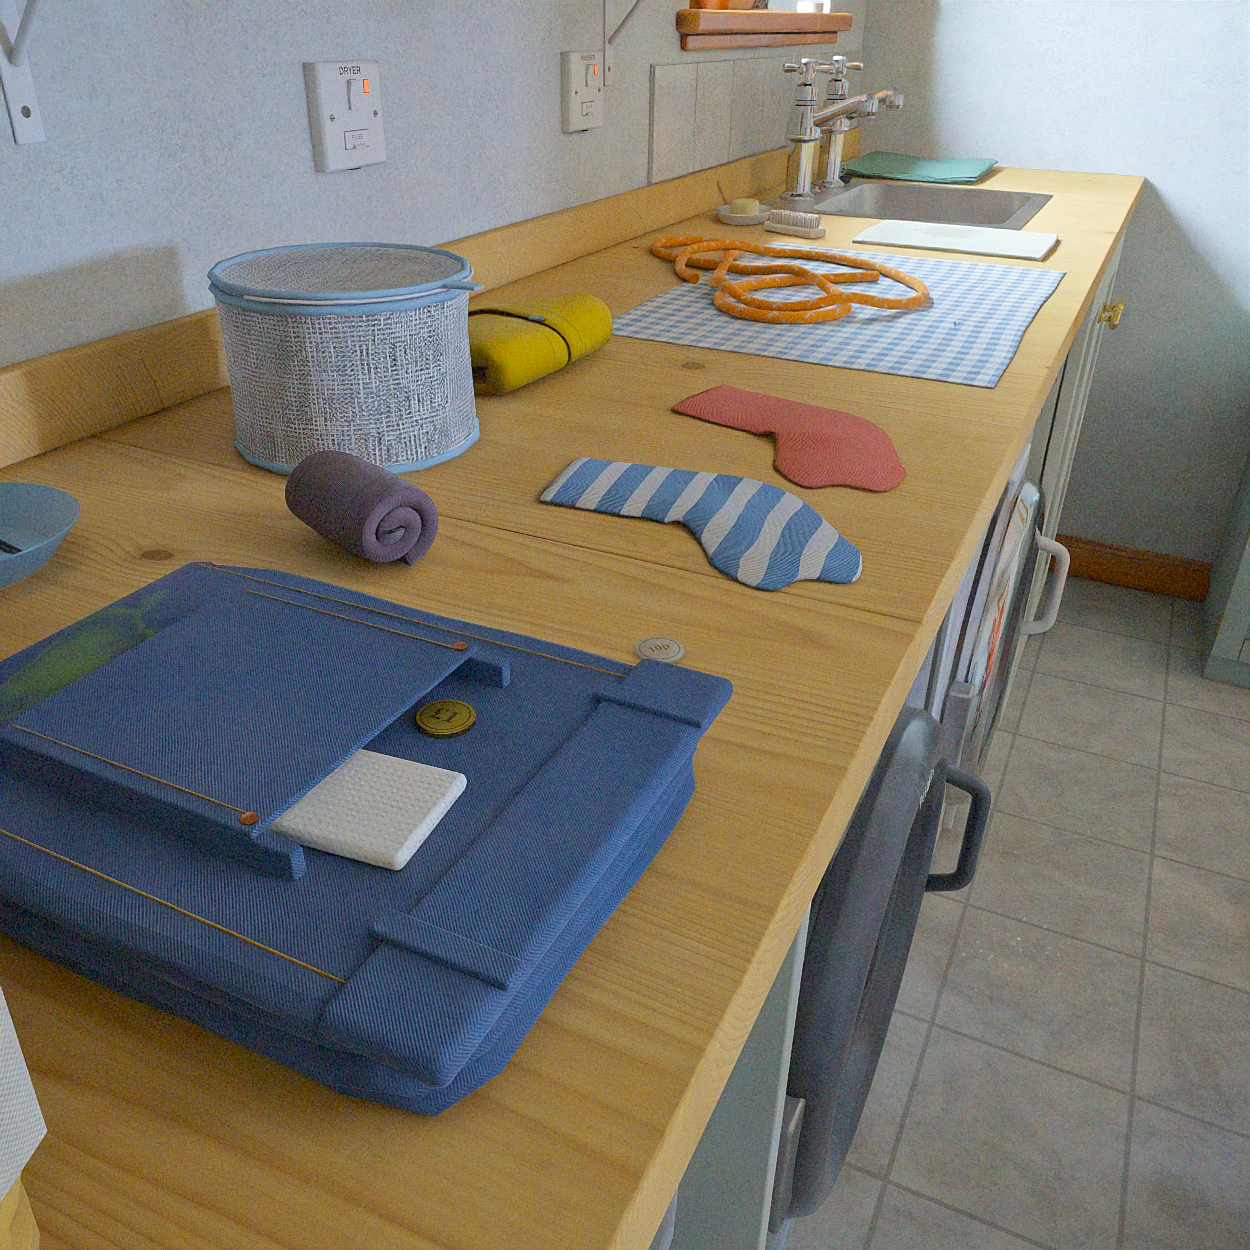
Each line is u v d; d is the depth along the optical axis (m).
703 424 0.830
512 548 0.633
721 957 0.361
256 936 0.318
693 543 0.643
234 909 0.327
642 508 0.677
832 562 0.615
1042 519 1.477
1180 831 1.807
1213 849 1.769
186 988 0.317
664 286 1.248
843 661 0.528
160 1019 0.335
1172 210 2.227
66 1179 0.289
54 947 0.341
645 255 1.406
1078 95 2.211
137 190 0.796
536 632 0.548
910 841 1.093
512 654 0.459
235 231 0.889
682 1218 0.708
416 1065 0.278
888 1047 1.418
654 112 1.506
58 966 0.353
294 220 0.946
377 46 0.990
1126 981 1.522
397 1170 0.293
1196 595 2.523
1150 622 2.435
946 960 1.551
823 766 0.454
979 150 2.333
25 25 0.669
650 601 0.579
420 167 1.085
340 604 0.495
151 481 0.713
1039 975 1.529
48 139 0.726
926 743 0.891
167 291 0.841
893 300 1.144
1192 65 2.109
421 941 0.308
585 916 0.345
